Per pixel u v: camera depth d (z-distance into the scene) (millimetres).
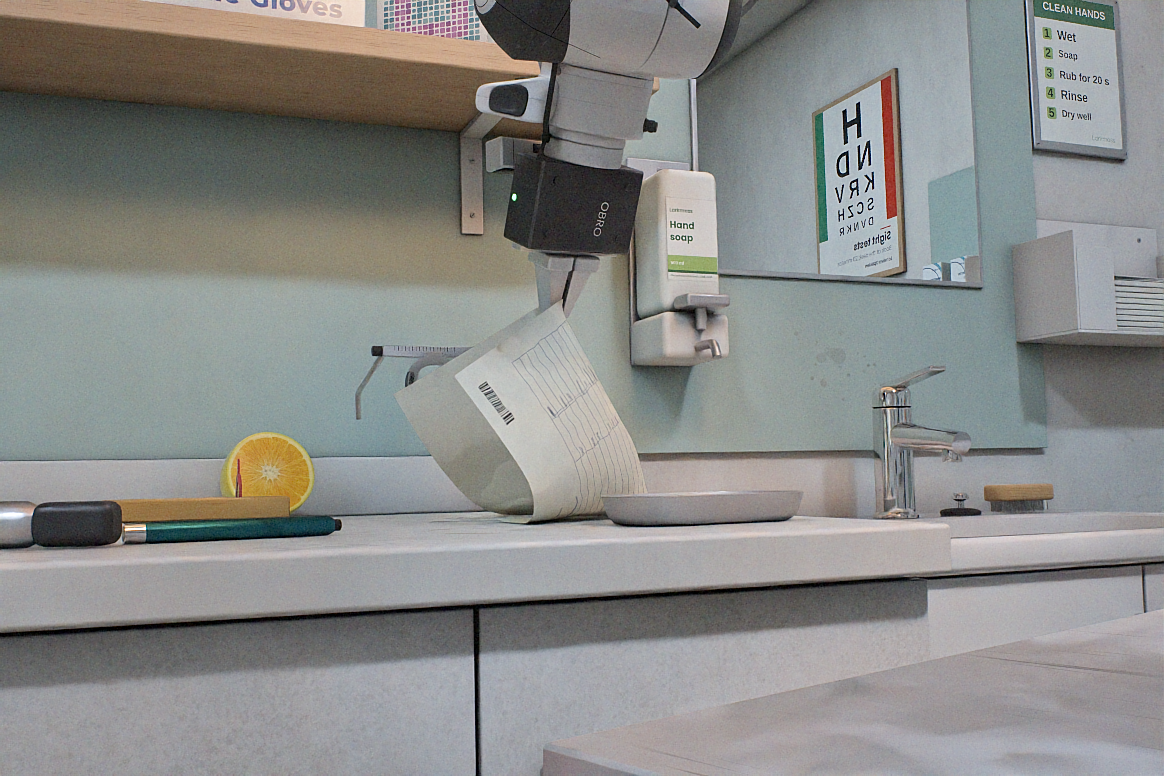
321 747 610
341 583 601
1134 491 1552
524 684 654
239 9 999
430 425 929
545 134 860
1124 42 1613
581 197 878
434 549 621
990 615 907
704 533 689
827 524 768
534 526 829
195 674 590
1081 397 1530
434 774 631
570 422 873
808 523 788
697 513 785
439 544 631
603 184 886
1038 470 1493
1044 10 1548
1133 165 1600
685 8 737
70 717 566
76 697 568
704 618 699
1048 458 1501
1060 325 1412
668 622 690
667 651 688
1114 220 1578
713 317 1218
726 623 704
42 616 548
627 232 915
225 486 1007
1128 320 1432
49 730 562
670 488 1295
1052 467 1502
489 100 860
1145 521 1285
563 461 859
